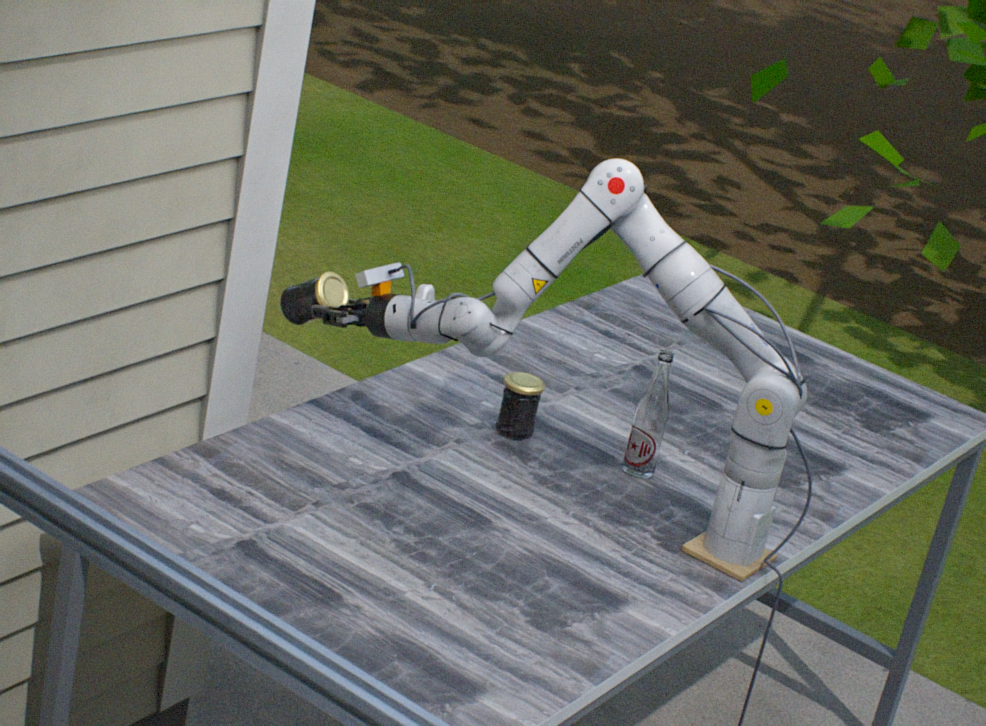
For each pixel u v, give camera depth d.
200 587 1.045
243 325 3.406
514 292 3.206
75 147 2.925
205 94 3.101
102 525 1.081
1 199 2.837
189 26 3.011
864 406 4.032
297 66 3.246
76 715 3.491
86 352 3.121
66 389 3.126
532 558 3.219
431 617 3.001
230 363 3.420
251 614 1.027
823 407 3.988
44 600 3.282
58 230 2.962
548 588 3.144
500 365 3.868
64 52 2.821
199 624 1.034
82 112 2.899
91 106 2.910
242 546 3.079
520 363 3.895
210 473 3.264
